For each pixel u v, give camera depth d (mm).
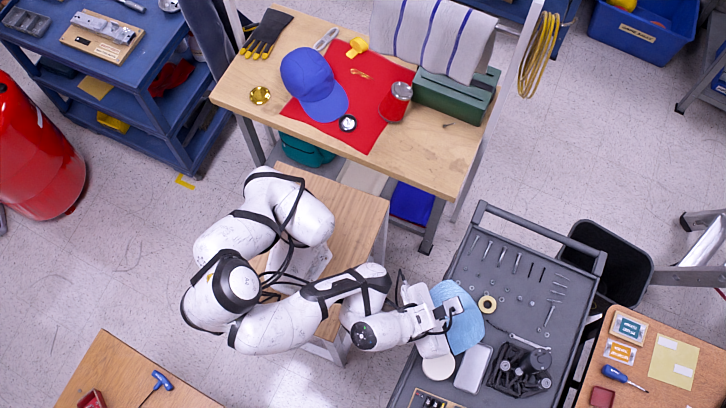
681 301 2425
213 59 2051
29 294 2454
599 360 1606
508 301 1703
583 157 2703
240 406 2280
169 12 1957
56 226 2582
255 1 3078
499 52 2937
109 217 2598
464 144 1833
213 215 2600
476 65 1502
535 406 1584
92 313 2424
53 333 2387
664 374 1583
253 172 1381
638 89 2855
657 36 2709
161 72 2218
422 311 1365
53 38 1949
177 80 2264
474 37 1402
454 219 2537
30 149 2096
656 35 2706
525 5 2810
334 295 1259
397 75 1933
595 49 2951
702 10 2887
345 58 1961
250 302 1083
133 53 1911
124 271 2499
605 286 2453
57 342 2371
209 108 2516
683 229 2557
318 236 1335
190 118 2526
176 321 2414
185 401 1595
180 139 2525
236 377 2325
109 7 1997
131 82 1864
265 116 1876
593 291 1699
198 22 1850
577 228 2223
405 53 1584
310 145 2292
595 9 2790
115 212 2608
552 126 2768
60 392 2287
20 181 2144
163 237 2560
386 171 1814
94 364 1632
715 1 2758
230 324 1134
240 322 1134
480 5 2833
